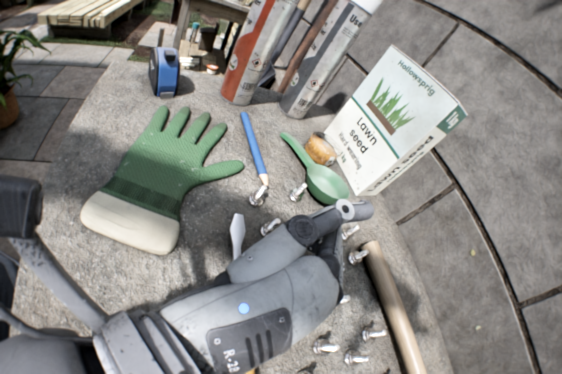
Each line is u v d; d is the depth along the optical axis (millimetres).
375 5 253
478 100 250
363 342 209
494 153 233
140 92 280
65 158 170
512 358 154
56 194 147
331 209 146
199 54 1600
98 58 1289
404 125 287
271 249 109
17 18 1016
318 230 133
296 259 112
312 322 97
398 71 285
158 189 203
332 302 108
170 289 162
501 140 222
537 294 153
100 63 1272
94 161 188
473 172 264
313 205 307
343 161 398
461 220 278
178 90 323
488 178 242
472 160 266
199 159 251
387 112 311
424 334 252
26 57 896
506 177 216
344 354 191
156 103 282
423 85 253
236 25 2176
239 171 276
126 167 197
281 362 163
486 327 207
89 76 1143
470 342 221
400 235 370
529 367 128
